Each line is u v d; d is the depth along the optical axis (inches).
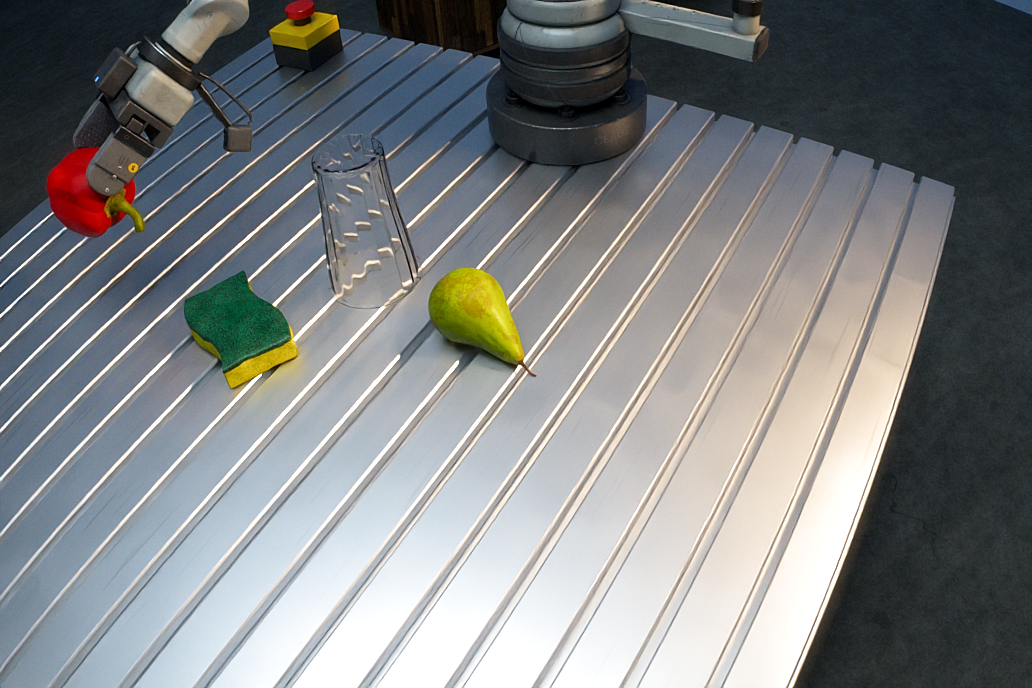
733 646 20.53
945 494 56.56
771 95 94.34
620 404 25.56
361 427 25.44
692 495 23.20
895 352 26.39
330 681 19.90
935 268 29.78
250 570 22.16
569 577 21.69
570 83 32.23
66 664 20.02
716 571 21.54
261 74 41.81
